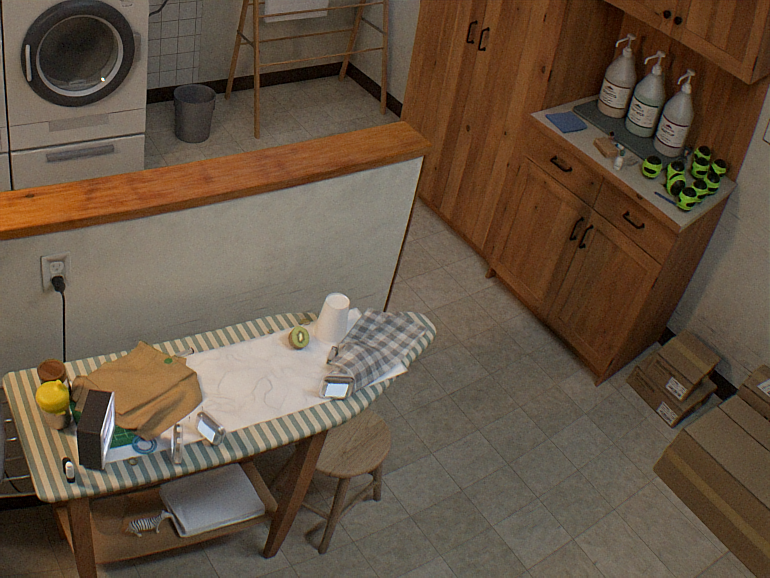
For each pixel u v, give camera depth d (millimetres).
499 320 2870
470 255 3312
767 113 2051
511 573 1622
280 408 1542
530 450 2135
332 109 4674
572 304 2578
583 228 2542
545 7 2774
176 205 1721
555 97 2846
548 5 2760
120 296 1787
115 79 3561
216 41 4694
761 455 1685
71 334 1783
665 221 2091
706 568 1611
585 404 2292
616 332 2296
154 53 4575
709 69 2370
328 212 1924
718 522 1669
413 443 2284
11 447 1887
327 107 4697
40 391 1448
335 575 1742
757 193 2074
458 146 3362
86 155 3673
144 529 1692
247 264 1893
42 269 1670
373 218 1999
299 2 4297
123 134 3746
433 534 1849
